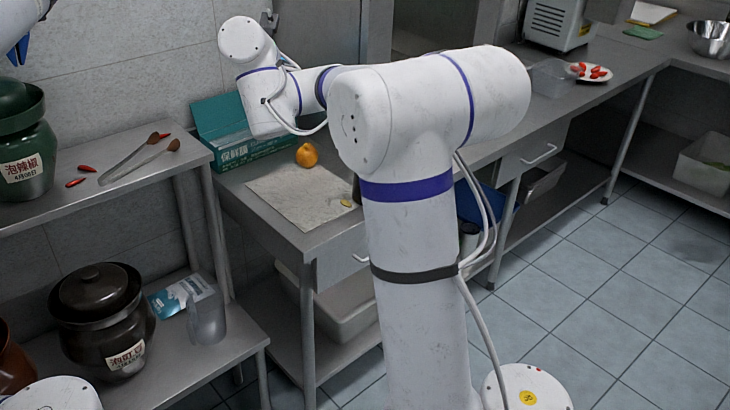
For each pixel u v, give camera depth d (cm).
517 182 216.8
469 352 223.2
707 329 237.6
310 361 174.0
